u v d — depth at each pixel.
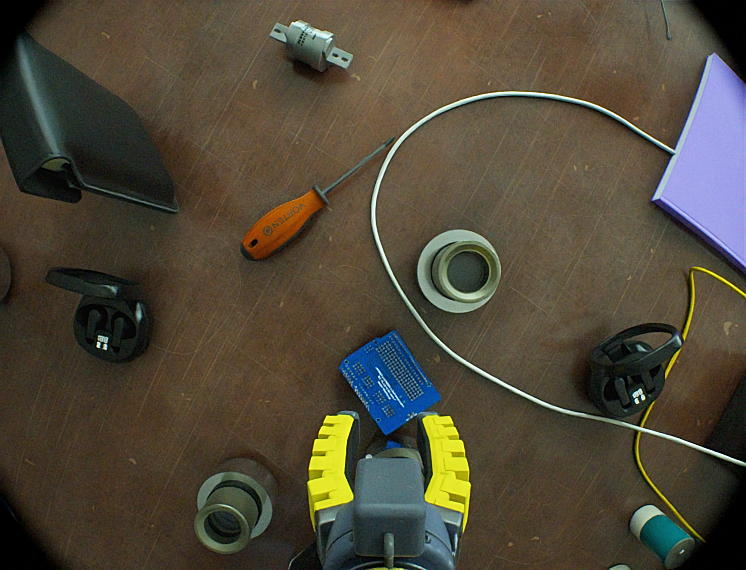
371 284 0.295
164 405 0.299
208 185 0.293
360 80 0.290
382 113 0.291
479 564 0.303
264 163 0.292
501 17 0.287
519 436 0.299
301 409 0.298
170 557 0.303
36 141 0.152
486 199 0.292
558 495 0.300
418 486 0.117
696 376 0.297
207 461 0.300
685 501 0.301
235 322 0.296
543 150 0.291
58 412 0.299
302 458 0.300
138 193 0.235
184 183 0.293
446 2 0.287
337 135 0.291
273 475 0.300
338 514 0.142
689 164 0.281
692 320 0.295
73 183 0.176
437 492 0.158
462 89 0.290
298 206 0.271
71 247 0.295
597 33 0.287
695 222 0.282
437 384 0.297
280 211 0.270
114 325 0.273
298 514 0.301
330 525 0.141
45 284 0.296
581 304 0.295
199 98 0.290
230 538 0.251
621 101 0.289
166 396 0.298
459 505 0.149
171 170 0.292
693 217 0.282
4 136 0.152
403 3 0.287
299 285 0.295
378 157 0.292
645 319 0.295
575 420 0.298
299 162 0.292
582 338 0.296
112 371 0.298
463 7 0.287
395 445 0.271
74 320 0.273
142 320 0.276
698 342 0.296
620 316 0.295
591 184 0.292
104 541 0.303
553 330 0.296
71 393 0.299
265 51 0.289
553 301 0.295
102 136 0.196
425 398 0.287
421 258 0.264
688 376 0.297
